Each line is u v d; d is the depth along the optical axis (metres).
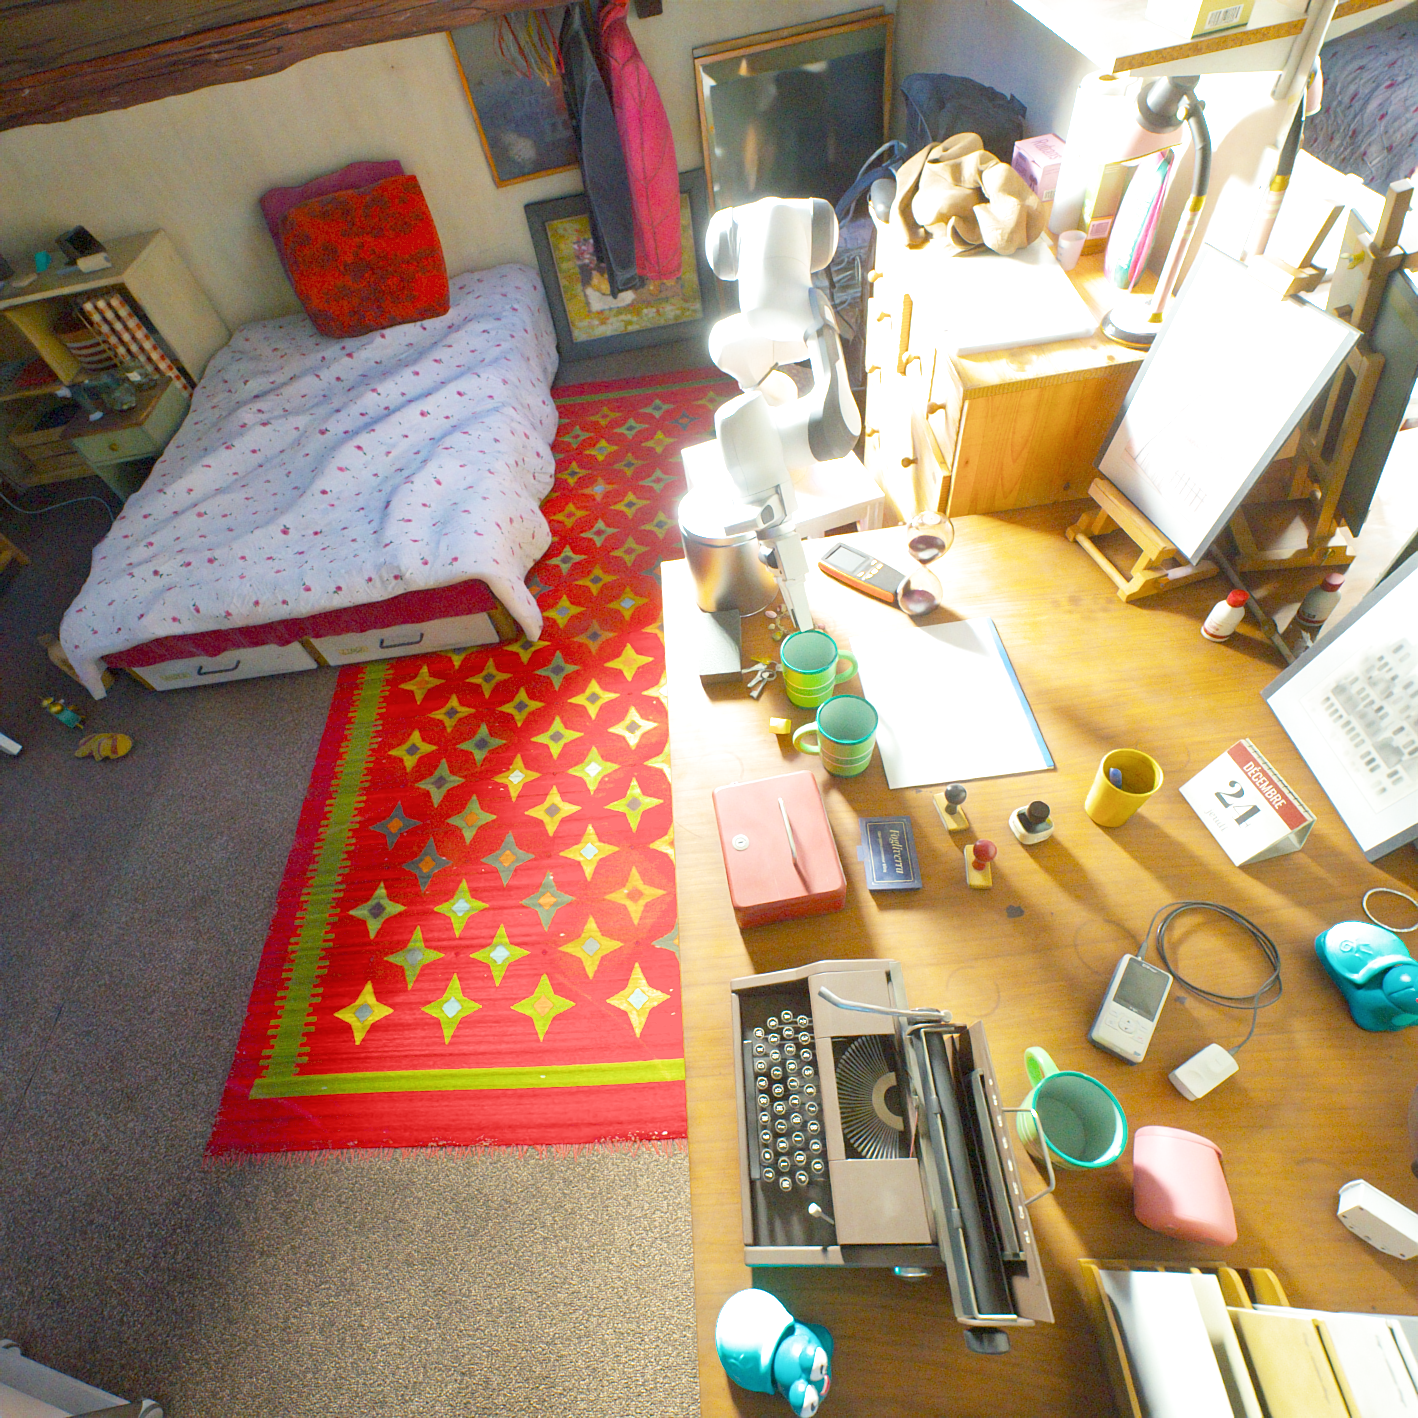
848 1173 0.772
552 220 3.131
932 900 1.020
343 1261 1.534
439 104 2.829
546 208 3.092
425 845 2.083
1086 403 1.295
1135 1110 0.845
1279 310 0.950
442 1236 1.530
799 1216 0.829
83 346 3.176
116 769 2.457
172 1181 1.679
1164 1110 0.840
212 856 2.186
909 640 1.283
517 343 2.914
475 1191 1.568
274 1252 1.564
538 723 2.271
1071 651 1.219
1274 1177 0.791
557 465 3.041
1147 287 1.329
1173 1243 0.773
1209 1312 0.641
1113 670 1.185
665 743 2.150
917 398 1.569
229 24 2.073
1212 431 1.073
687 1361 1.353
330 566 2.219
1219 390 1.051
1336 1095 0.823
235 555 2.330
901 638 1.288
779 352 1.542
